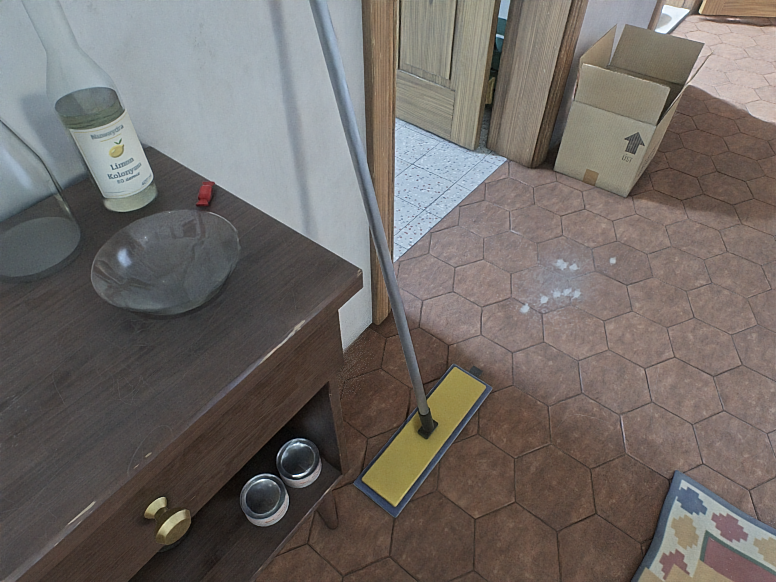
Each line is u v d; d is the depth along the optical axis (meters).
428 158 2.056
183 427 0.402
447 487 1.188
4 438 0.393
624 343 1.458
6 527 0.351
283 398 0.548
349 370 1.398
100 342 0.453
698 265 1.663
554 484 1.193
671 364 1.411
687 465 1.223
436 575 1.067
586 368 1.403
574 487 1.189
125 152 0.520
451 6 1.770
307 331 0.481
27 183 0.577
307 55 0.819
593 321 1.511
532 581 1.060
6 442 0.391
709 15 3.025
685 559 1.078
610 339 1.467
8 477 0.373
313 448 0.881
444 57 1.909
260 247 0.533
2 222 0.559
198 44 0.662
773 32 2.868
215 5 0.655
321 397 0.716
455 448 1.250
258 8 0.707
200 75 0.685
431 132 2.164
